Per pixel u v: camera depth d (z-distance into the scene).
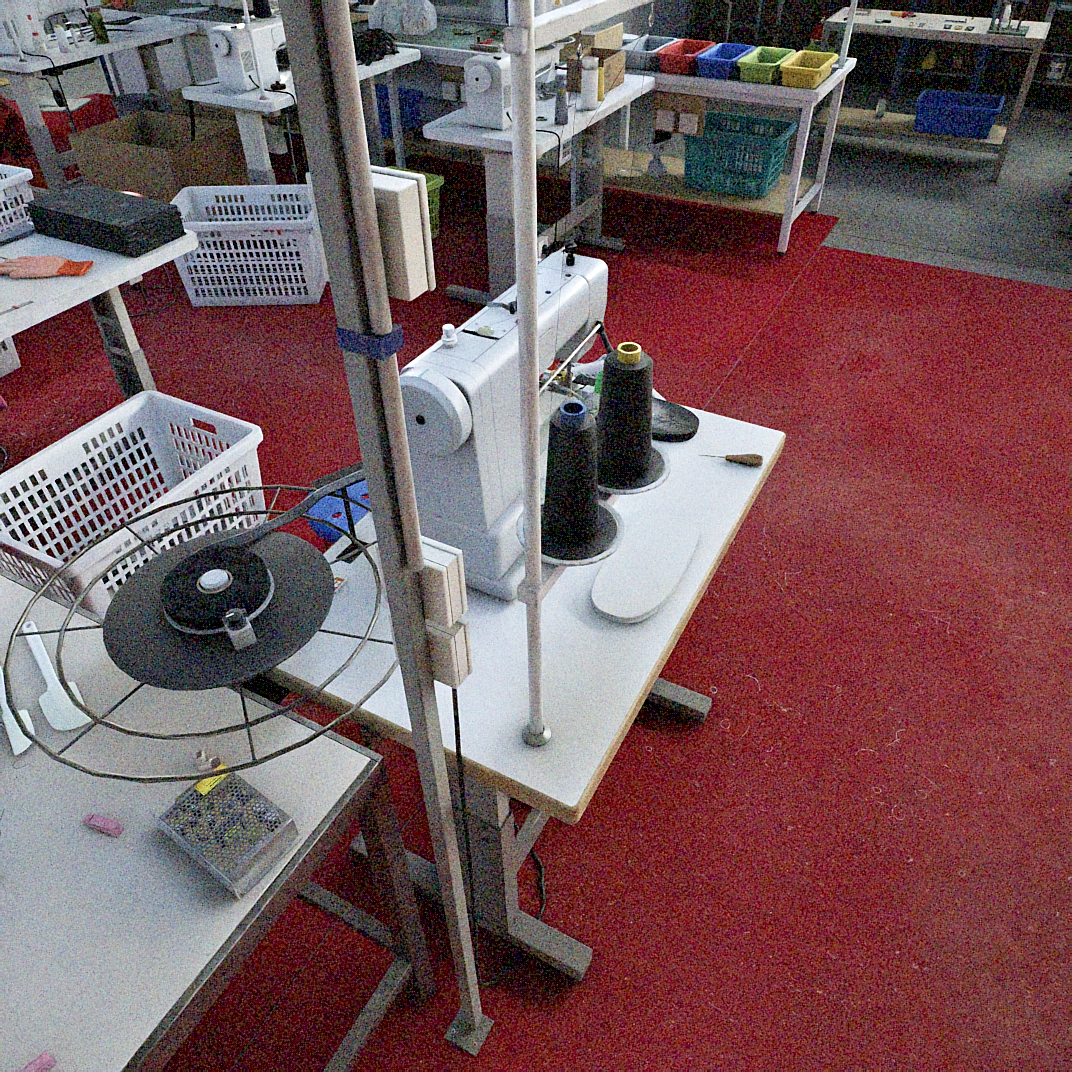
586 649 1.263
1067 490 2.802
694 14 7.334
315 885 1.603
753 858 1.831
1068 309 3.800
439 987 1.635
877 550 2.583
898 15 5.071
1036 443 3.008
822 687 2.184
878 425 3.102
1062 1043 1.554
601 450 1.074
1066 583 2.468
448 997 1.621
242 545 1.209
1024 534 2.635
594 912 1.744
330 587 1.155
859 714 2.118
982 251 4.301
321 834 1.050
